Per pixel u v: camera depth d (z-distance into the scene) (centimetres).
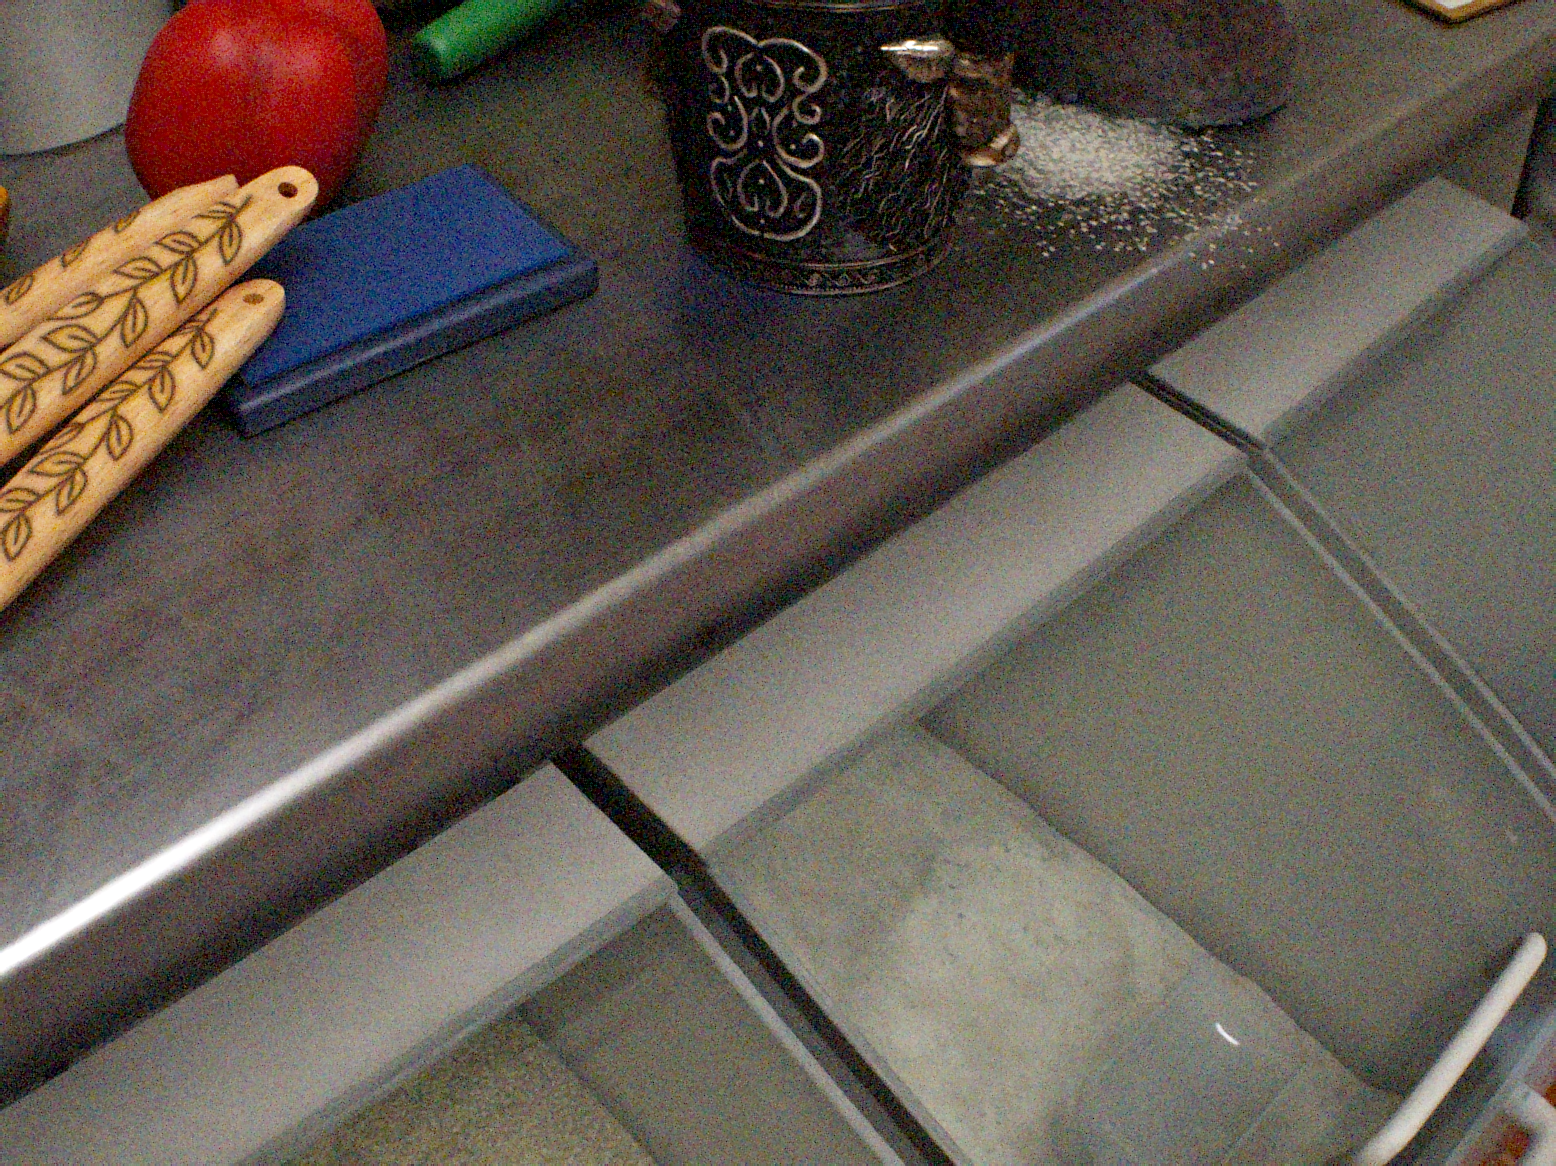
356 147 45.8
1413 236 83.5
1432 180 88.5
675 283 44.4
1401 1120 48.1
